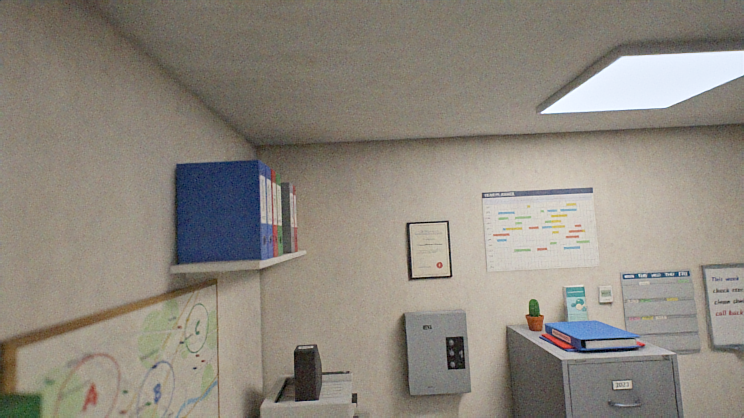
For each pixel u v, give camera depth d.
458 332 2.154
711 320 2.252
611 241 2.292
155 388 1.068
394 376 2.216
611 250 2.288
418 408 2.205
